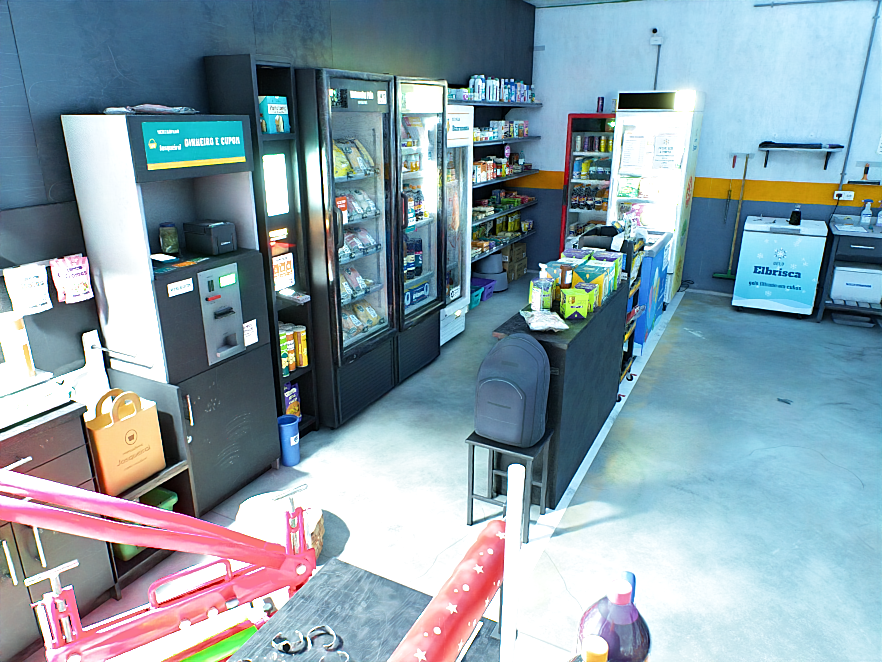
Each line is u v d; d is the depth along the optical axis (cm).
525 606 239.6
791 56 561.1
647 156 565.0
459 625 96.4
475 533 281.0
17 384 208.2
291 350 342.1
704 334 534.9
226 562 201.0
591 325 306.2
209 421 279.0
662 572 257.5
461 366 466.0
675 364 470.8
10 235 228.8
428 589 248.0
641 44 614.8
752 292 581.3
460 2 506.6
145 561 249.8
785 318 577.3
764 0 558.5
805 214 591.5
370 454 345.7
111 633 184.3
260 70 313.3
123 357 265.9
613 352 369.7
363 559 264.5
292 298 324.2
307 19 352.2
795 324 561.0
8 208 228.5
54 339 249.3
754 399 413.6
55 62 235.3
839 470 331.5
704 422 382.6
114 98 258.1
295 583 216.2
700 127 589.2
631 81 628.7
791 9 551.3
